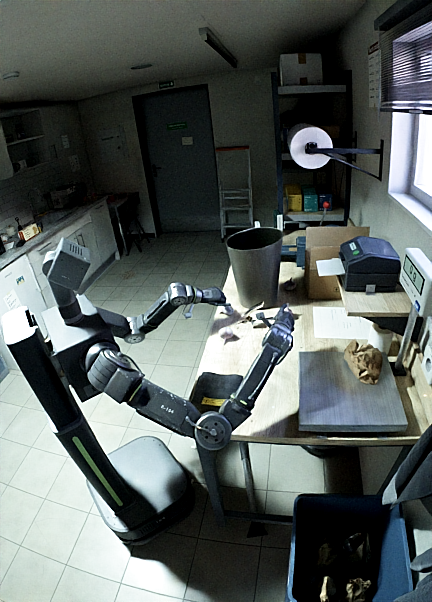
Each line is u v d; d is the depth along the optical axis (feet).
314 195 6.862
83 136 13.796
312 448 5.221
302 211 7.157
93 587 3.700
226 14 4.336
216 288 4.179
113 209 15.681
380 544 2.907
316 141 4.337
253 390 2.623
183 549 4.210
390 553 2.589
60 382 2.938
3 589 3.531
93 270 12.107
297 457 5.402
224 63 9.379
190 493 4.431
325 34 5.794
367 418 2.582
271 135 12.434
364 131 4.935
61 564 3.995
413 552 2.410
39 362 2.675
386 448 3.821
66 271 2.642
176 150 14.023
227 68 10.554
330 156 4.334
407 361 3.232
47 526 4.564
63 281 2.672
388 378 2.924
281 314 3.235
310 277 4.395
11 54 4.194
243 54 8.039
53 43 4.301
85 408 6.966
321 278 4.369
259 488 4.992
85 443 3.259
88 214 11.622
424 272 2.379
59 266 2.600
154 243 15.366
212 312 9.770
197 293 4.001
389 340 3.277
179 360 8.091
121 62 7.053
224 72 11.395
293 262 5.645
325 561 2.761
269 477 5.145
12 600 3.399
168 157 14.267
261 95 11.634
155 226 15.749
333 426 2.606
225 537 4.323
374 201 4.752
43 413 6.896
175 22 4.506
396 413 2.561
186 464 5.565
